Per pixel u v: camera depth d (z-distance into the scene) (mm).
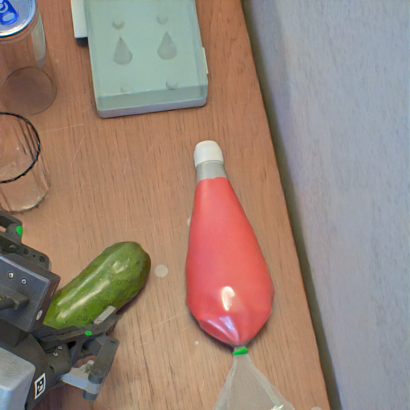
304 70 795
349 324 781
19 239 767
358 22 610
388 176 600
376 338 698
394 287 628
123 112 939
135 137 941
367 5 584
